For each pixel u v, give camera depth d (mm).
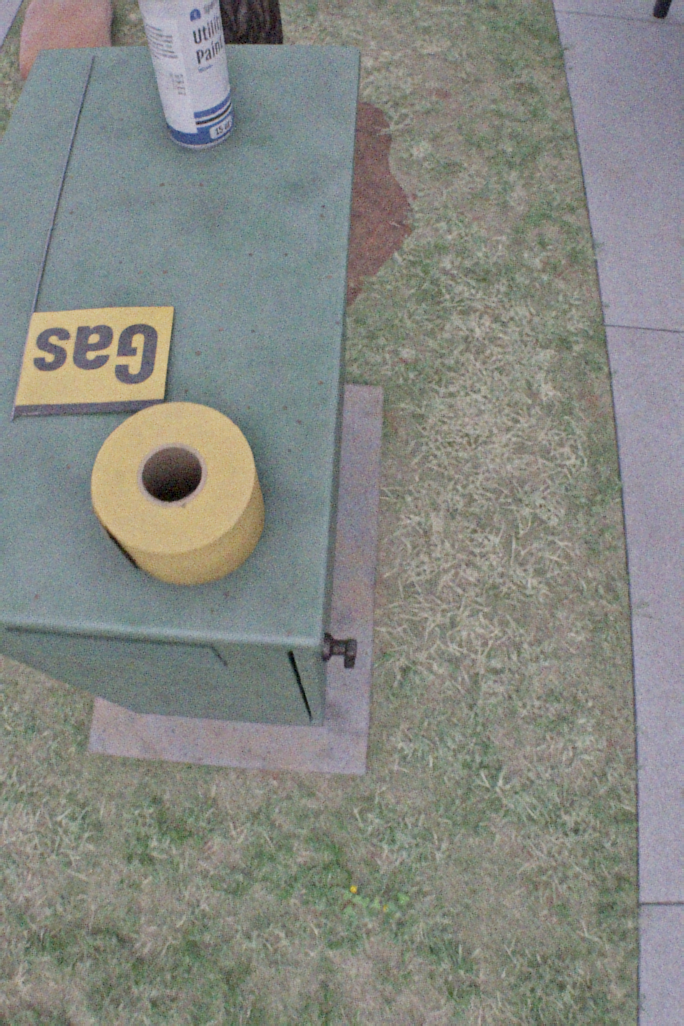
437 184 1857
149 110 725
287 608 534
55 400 596
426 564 1466
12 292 641
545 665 1410
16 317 631
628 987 1180
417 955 1221
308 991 1200
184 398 598
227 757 1307
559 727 1345
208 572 523
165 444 498
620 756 1314
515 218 1814
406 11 2140
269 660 666
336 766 1300
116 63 756
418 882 1269
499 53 2056
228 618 532
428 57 2052
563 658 1405
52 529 558
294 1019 1182
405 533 1512
